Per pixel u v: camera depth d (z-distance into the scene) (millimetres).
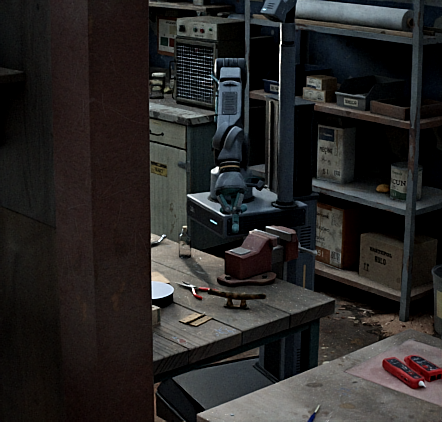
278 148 3506
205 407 3690
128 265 2363
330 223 5482
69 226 2352
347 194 5241
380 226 5760
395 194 5133
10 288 2680
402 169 5078
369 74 5617
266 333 2873
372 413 2460
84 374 2423
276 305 2986
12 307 2690
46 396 2646
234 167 3010
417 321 5107
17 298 2662
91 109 2211
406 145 5516
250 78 5949
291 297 3048
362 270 5375
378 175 5622
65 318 2440
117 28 2204
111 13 2185
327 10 5137
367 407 2492
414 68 4770
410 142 4871
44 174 2450
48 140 2412
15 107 2499
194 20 5848
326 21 5167
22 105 2473
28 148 2486
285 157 3494
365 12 4963
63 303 2434
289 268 3709
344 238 5427
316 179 5528
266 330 2870
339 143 5404
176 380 3906
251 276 3168
